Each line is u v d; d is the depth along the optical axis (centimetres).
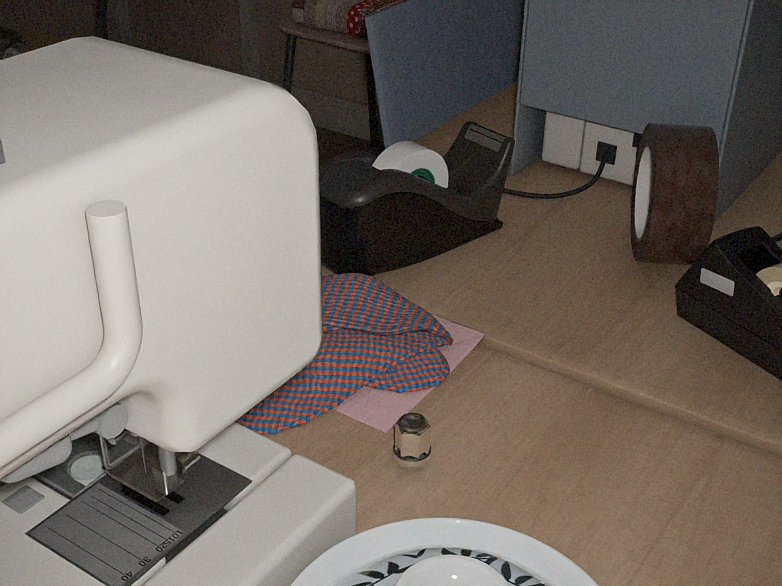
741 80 82.6
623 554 55.3
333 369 67.9
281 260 39.0
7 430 28.4
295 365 42.3
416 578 40.3
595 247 86.1
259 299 38.6
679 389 68.6
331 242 79.5
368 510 58.0
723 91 82.6
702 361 71.6
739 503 59.0
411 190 78.8
